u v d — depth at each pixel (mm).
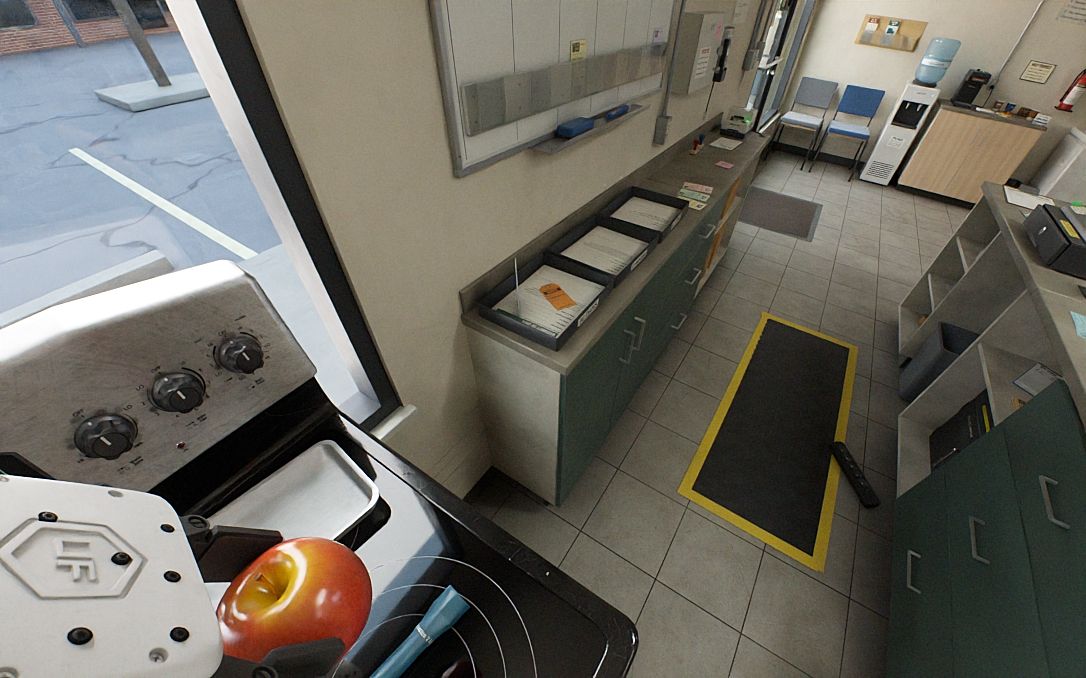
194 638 126
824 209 3806
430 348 995
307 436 604
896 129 4009
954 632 968
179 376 425
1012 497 989
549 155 1091
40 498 128
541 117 976
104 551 130
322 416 628
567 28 920
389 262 781
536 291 1101
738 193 2652
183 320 423
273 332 505
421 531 513
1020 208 1710
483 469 1566
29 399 337
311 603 187
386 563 483
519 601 460
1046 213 1428
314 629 185
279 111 530
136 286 414
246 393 496
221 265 468
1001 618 858
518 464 1456
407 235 792
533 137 982
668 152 1860
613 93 1221
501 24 755
